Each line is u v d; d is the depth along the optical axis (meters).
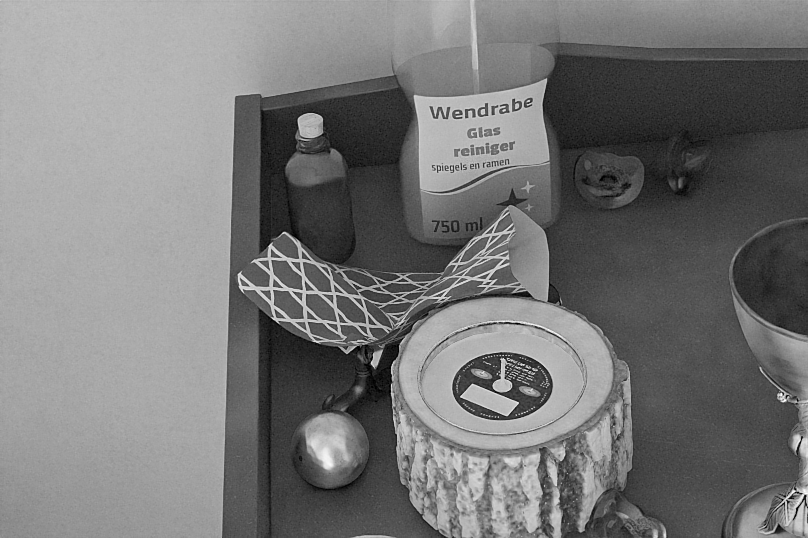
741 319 0.825
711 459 0.991
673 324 1.080
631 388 1.039
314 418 0.977
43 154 1.295
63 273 1.363
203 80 1.264
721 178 1.189
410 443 0.949
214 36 1.242
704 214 1.160
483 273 0.996
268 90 1.272
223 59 1.254
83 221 1.334
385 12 1.238
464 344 0.988
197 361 1.425
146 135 1.290
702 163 1.203
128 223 1.337
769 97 1.207
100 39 1.239
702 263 1.122
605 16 1.249
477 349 0.984
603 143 1.223
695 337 1.070
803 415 0.864
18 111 1.271
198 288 1.379
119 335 1.404
